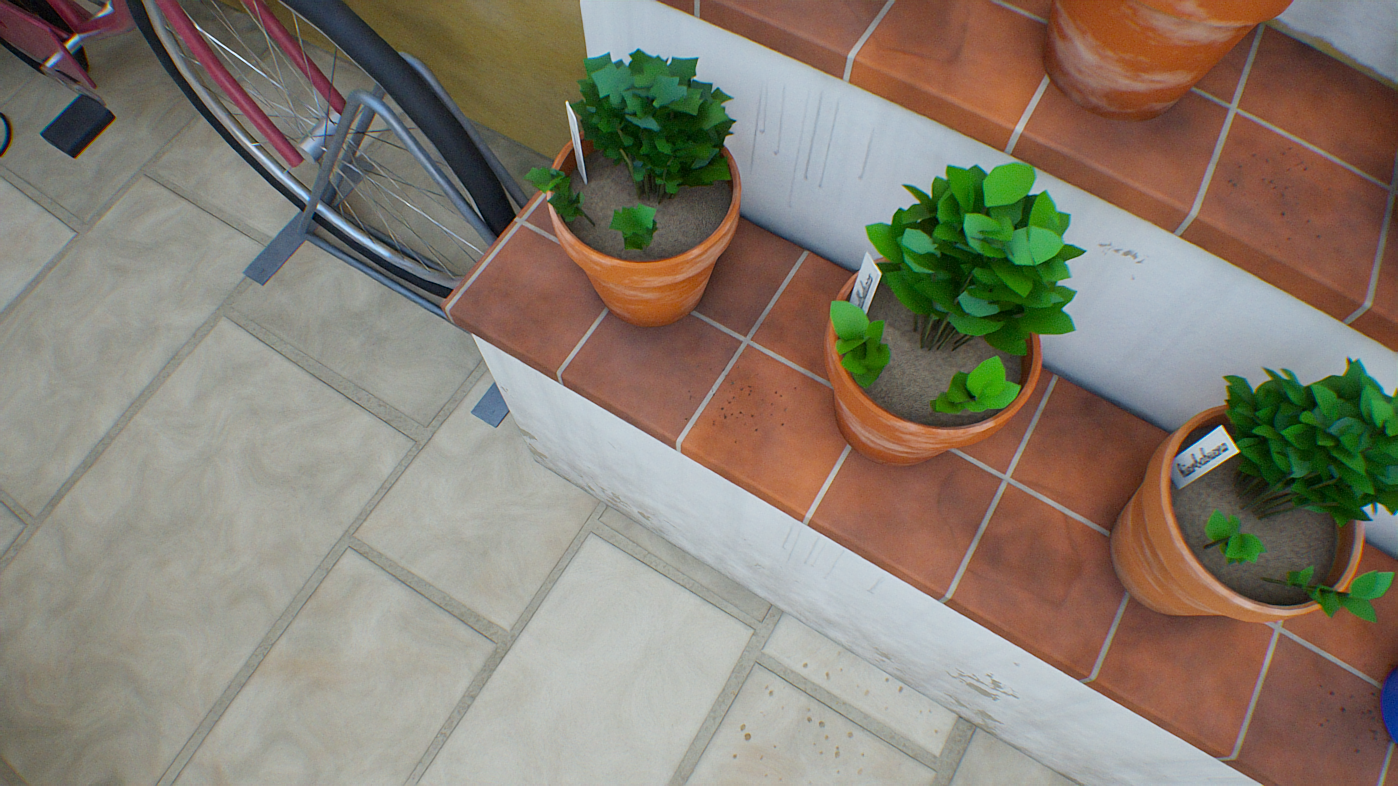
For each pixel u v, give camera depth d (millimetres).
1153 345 725
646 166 686
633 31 766
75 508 1258
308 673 1160
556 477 1275
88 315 1401
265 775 1103
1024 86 626
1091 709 798
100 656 1165
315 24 815
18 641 1172
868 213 796
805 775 1102
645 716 1135
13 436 1309
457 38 1369
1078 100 614
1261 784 683
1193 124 613
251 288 1417
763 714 1134
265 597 1203
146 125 1576
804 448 787
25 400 1335
